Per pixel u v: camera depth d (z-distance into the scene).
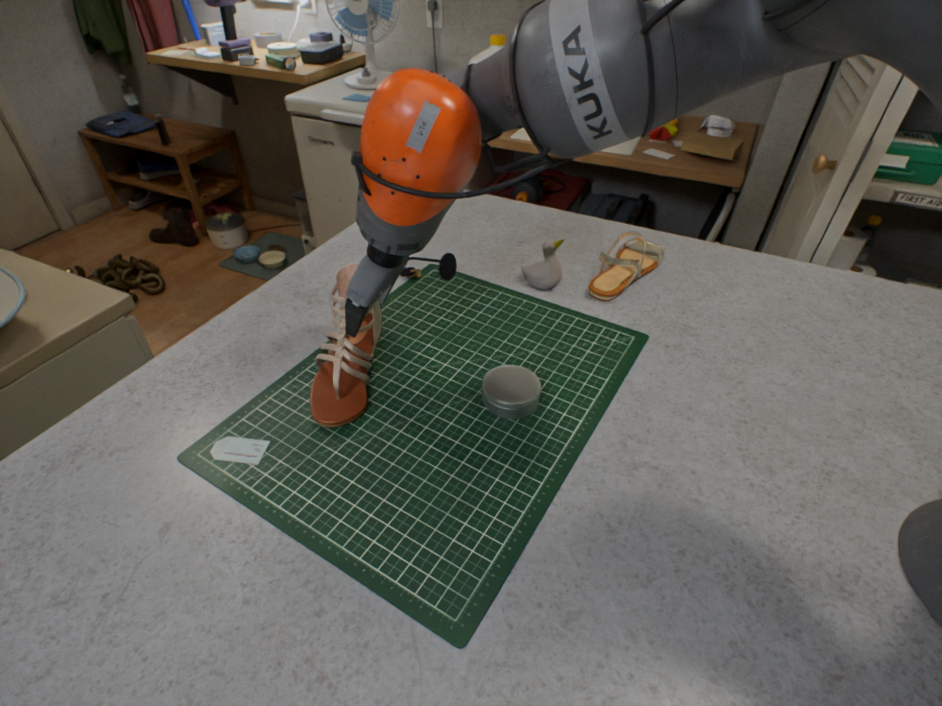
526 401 0.739
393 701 0.494
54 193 2.855
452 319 0.936
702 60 0.432
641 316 0.946
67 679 0.509
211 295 2.471
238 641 0.534
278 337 0.905
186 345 0.889
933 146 1.371
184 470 0.694
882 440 0.728
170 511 0.648
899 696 0.495
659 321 0.934
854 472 0.688
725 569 0.589
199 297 2.459
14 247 2.782
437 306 0.966
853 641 0.532
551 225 1.210
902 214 1.764
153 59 2.281
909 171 1.397
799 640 0.533
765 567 0.591
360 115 1.775
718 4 0.425
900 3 0.317
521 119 0.484
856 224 1.840
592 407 0.773
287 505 0.650
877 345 0.882
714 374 0.830
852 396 0.792
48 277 1.078
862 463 0.699
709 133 1.699
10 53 2.520
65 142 2.840
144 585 0.578
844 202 1.040
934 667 0.513
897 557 0.599
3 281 0.931
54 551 0.609
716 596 0.566
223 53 2.141
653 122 0.467
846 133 1.010
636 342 0.886
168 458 0.709
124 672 0.513
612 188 2.144
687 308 0.964
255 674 0.511
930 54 0.332
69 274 1.086
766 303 0.975
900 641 0.531
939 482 0.675
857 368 0.839
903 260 1.840
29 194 2.771
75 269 2.501
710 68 0.439
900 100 0.915
